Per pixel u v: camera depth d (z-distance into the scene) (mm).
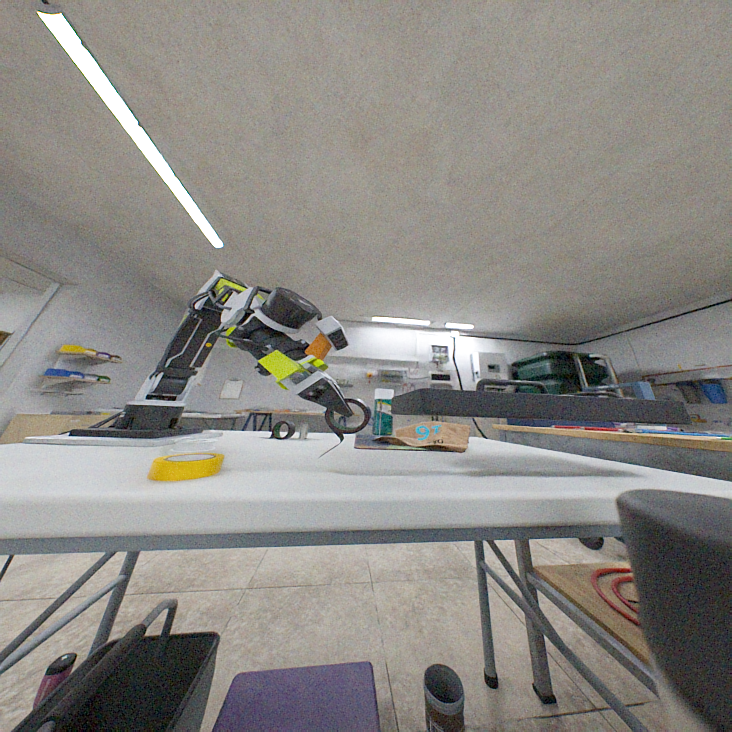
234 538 197
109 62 950
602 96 997
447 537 218
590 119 1074
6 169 1404
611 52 878
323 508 189
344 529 187
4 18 850
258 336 290
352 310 3146
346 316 3347
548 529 232
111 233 1896
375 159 1275
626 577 581
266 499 187
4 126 1184
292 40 877
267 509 184
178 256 2154
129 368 2485
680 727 75
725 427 2310
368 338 3439
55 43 905
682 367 2654
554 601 537
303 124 1131
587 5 781
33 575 865
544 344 3836
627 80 948
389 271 2263
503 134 1142
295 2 795
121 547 186
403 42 872
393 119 1100
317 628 694
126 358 2438
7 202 1505
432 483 234
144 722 430
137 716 432
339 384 3081
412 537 214
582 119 1075
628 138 1140
